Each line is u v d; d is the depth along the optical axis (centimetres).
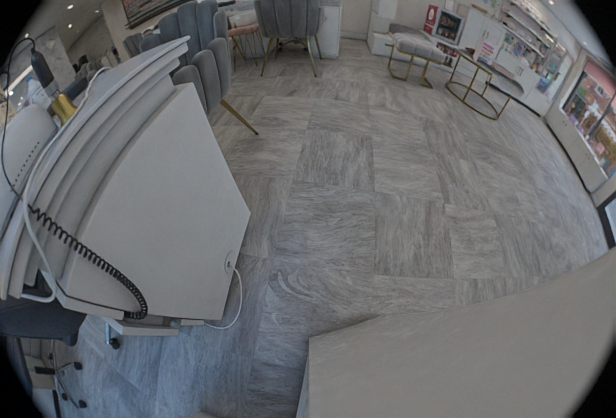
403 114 134.6
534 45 113.7
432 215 90.7
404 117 132.5
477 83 210.4
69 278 12.5
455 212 91.4
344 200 95.2
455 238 83.9
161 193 32.5
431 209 92.5
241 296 71.6
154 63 21.3
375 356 21.4
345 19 230.4
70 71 135.0
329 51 183.1
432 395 7.6
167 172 33.4
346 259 81.0
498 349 7.9
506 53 149.7
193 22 58.0
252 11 145.0
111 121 18.5
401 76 176.3
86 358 43.1
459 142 121.8
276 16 113.1
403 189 98.6
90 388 33.1
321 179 101.5
